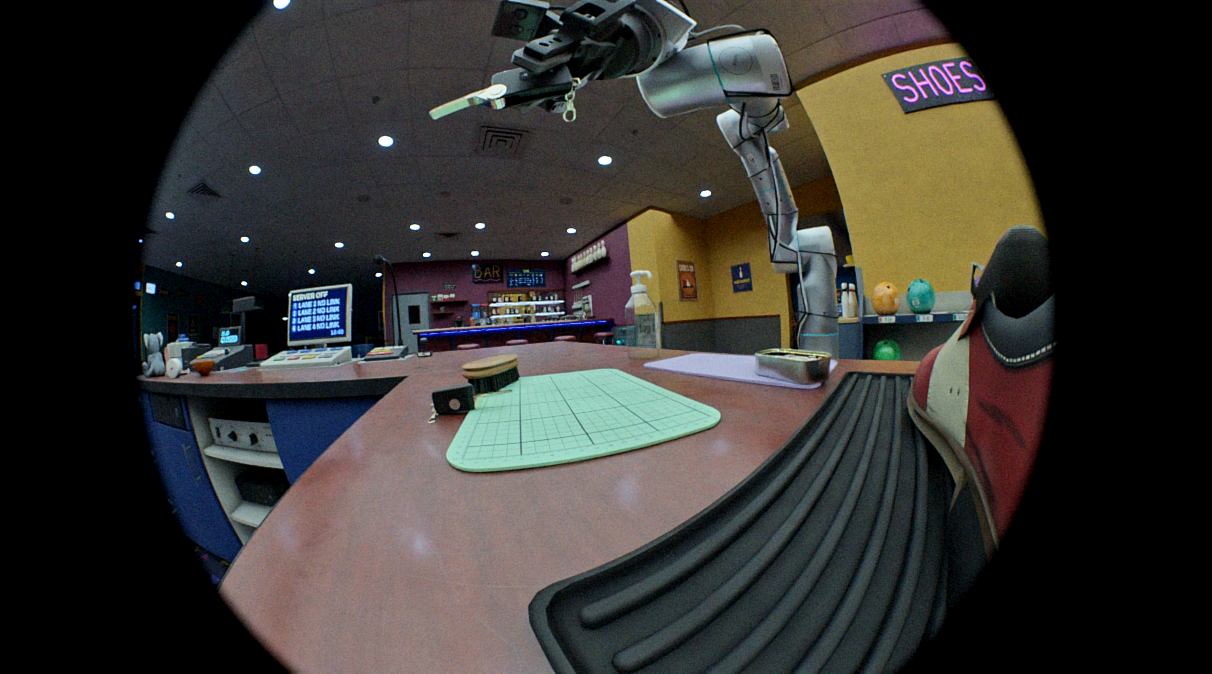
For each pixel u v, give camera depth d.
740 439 0.154
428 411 0.253
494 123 1.876
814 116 1.153
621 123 2.083
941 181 0.434
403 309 5.640
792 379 0.239
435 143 1.936
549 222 4.668
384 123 1.392
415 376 0.475
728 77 0.207
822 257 0.526
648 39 0.149
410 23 0.581
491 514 0.099
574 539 0.085
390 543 0.064
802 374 0.226
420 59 0.918
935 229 0.590
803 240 0.562
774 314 3.659
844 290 1.386
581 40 0.106
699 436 0.171
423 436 0.184
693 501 0.102
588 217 4.572
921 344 0.777
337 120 1.054
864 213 1.067
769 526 0.068
